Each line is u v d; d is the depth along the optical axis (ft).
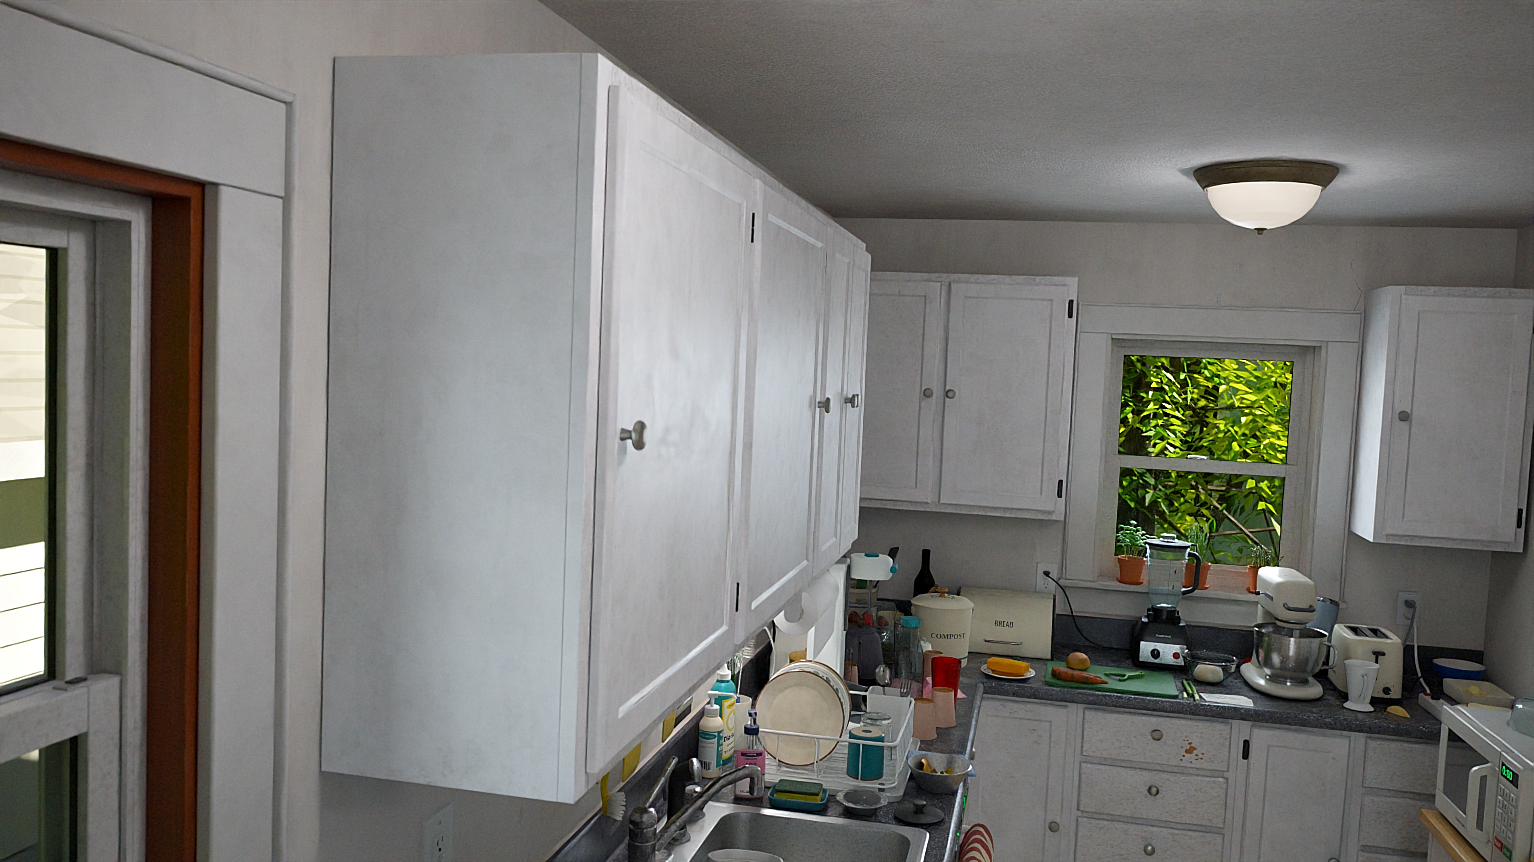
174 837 3.606
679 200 4.680
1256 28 5.642
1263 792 11.132
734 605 5.850
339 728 4.250
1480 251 12.282
